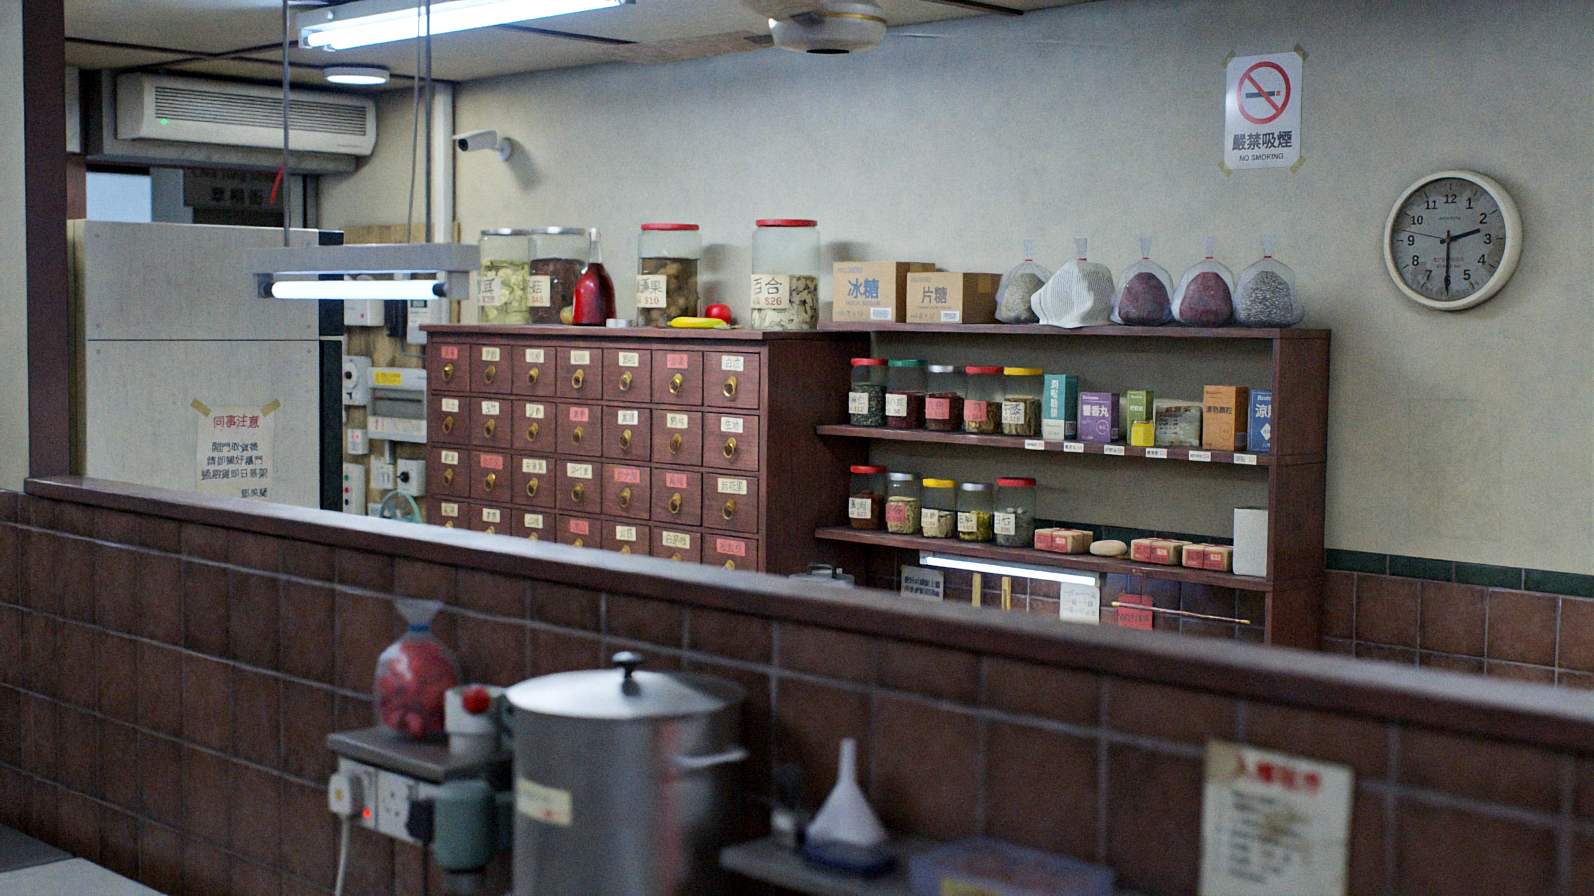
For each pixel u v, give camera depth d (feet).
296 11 17.196
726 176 19.271
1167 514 15.818
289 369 13.371
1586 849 5.327
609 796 6.886
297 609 9.908
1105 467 16.227
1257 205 15.130
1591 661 13.452
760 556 17.248
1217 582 14.668
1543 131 13.541
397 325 22.890
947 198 17.304
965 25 17.085
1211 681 6.090
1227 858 6.107
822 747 7.343
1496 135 13.776
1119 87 15.982
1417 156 14.195
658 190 19.982
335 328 13.605
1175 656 6.180
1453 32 13.969
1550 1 13.473
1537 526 13.679
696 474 17.781
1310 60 14.766
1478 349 13.929
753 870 6.720
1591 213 13.332
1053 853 6.599
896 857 6.616
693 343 17.755
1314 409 14.615
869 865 6.504
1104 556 15.807
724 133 19.267
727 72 19.204
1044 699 6.602
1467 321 13.978
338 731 9.686
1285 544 14.434
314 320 13.486
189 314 12.833
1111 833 6.430
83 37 19.052
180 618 10.764
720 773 7.077
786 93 18.648
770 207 18.859
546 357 19.245
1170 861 6.272
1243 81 15.167
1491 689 5.639
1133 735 6.358
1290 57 14.877
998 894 6.053
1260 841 6.022
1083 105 16.240
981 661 6.794
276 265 11.607
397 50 19.684
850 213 18.128
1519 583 13.787
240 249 13.064
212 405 12.982
